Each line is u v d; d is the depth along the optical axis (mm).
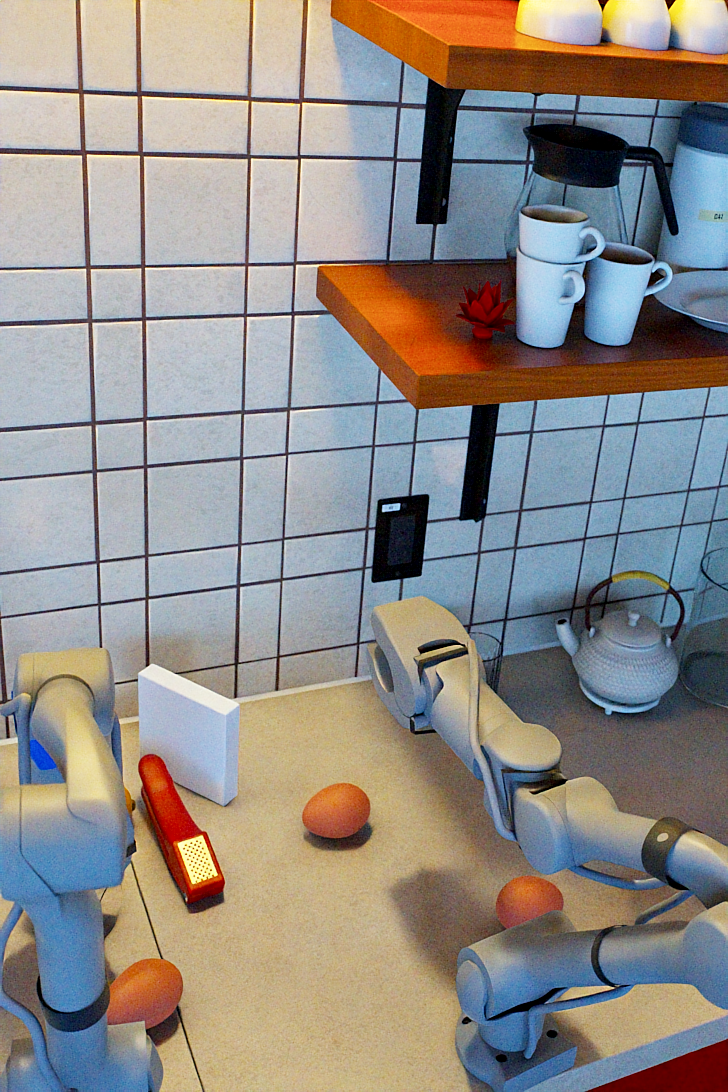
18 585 1462
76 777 813
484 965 1187
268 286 1433
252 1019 1266
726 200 1543
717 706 1834
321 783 1572
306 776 1578
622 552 1882
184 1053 1222
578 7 1172
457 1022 1288
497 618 1828
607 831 1047
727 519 1955
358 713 1698
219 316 1425
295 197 1399
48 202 1283
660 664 1752
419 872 1469
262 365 1475
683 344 1407
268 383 1489
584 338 1377
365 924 1391
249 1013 1271
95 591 1511
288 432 1533
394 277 1452
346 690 1736
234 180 1360
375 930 1386
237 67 1307
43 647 1514
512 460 1708
